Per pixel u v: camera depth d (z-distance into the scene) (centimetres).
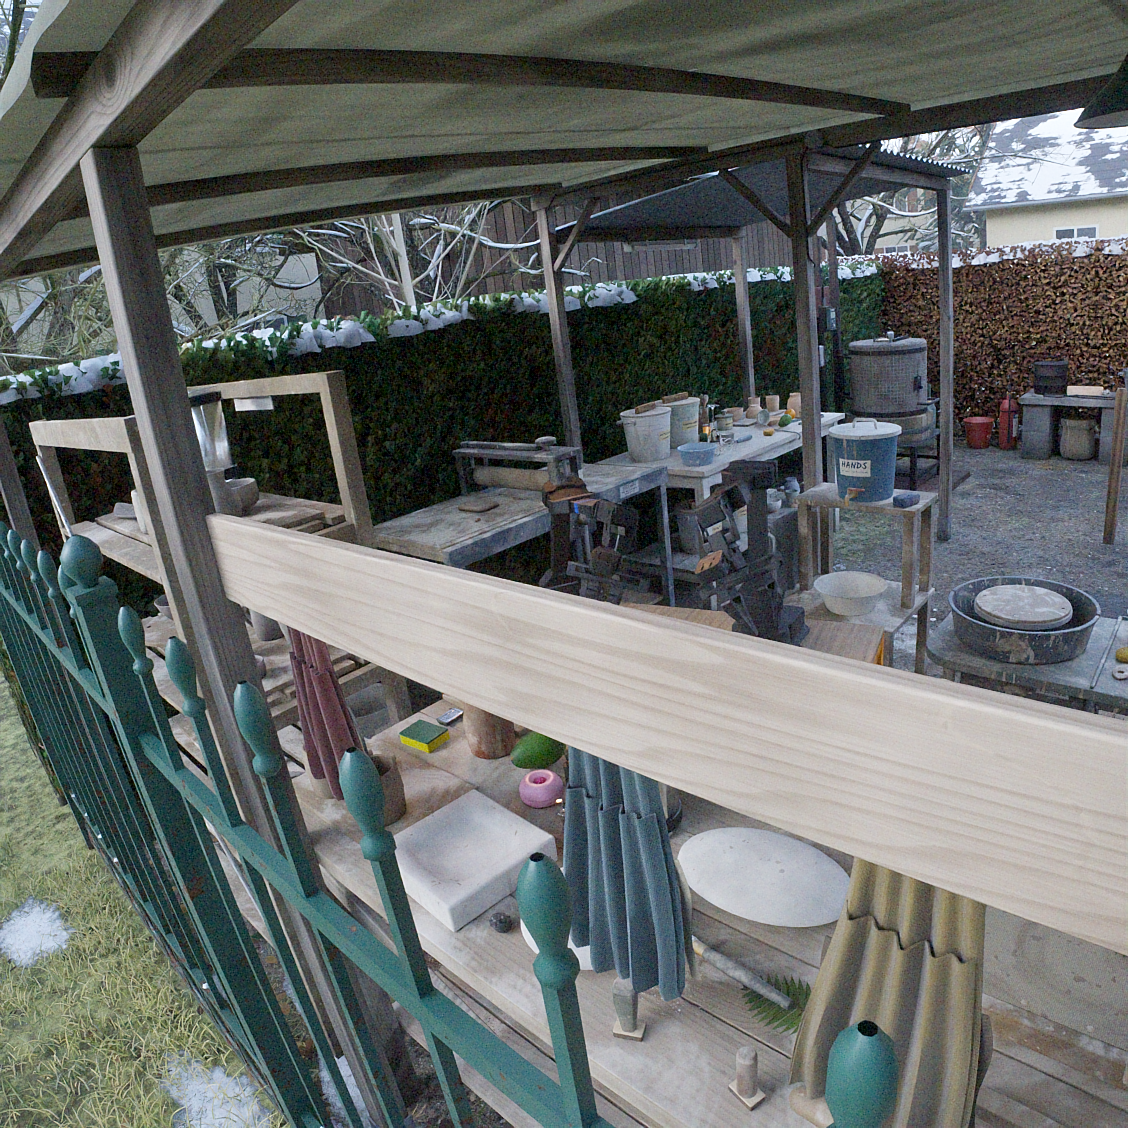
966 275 664.5
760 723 45.0
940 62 172.4
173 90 69.6
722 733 47.4
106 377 255.2
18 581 164.2
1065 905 34.6
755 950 90.0
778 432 435.1
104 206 84.0
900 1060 53.2
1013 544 431.8
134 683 103.5
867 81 195.0
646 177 315.7
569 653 55.3
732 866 98.1
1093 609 227.6
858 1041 26.2
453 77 117.3
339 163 195.1
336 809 127.4
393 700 171.6
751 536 163.0
